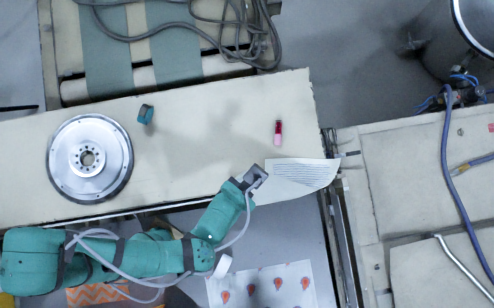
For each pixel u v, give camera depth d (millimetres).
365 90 2211
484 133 1259
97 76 1260
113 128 1195
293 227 1338
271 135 1202
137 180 1188
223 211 893
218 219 875
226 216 890
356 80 2216
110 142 1184
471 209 1235
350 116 2196
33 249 597
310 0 2262
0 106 2200
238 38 1263
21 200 1181
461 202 1194
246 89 1215
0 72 2220
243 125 1205
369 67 2224
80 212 1178
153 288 1317
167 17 1279
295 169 1186
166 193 1184
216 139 1200
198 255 785
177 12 1281
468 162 1238
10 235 600
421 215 1233
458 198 1196
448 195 1239
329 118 2195
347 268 1124
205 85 1216
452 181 1244
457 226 1232
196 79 1278
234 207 913
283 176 1182
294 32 2243
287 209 1344
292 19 2251
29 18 2252
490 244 1187
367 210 1235
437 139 1257
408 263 1181
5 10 2258
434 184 1243
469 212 1234
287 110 1209
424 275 1178
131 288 1317
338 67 2223
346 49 2234
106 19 1279
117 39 1264
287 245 1332
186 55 1267
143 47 1272
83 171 1172
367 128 1262
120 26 1277
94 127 1189
